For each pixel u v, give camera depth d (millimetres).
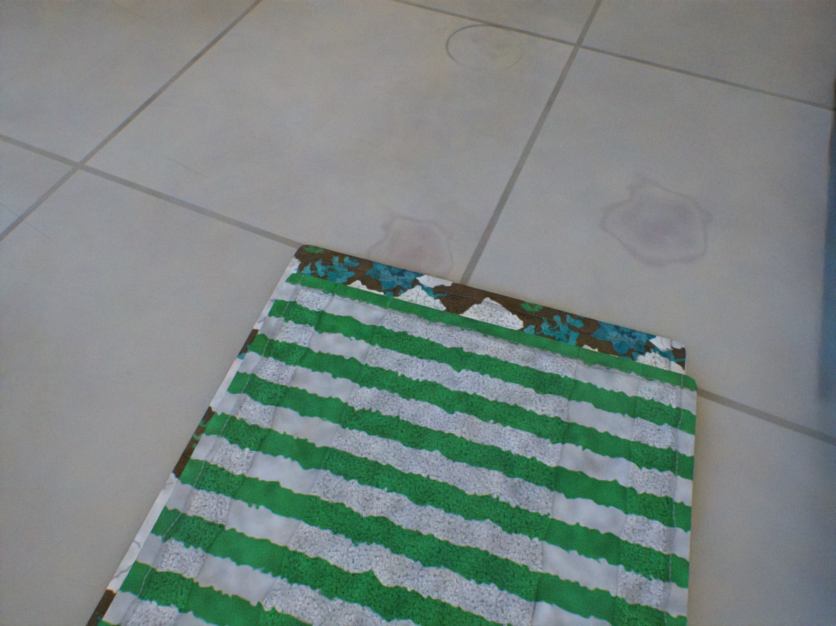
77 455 279
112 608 232
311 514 253
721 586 250
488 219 366
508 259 349
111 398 296
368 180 384
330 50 465
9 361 307
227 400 283
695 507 269
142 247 351
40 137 404
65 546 257
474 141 407
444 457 268
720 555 257
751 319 327
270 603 234
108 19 486
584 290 337
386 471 264
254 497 257
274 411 280
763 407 297
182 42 469
